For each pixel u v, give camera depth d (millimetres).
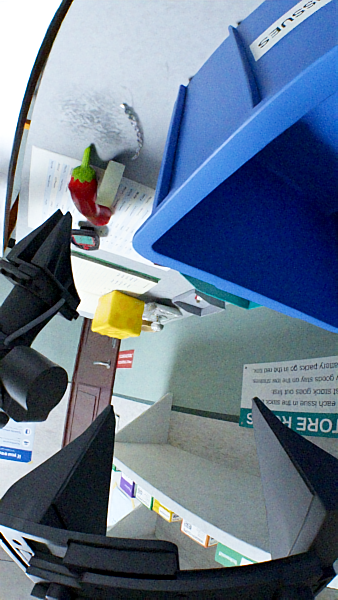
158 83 192
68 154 283
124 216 397
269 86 75
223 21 125
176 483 411
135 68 178
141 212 383
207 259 178
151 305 757
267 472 99
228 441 575
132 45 155
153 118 230
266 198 240
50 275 271
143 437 746
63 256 306
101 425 112
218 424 623
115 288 667
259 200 232
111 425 125
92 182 295
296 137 217
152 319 823
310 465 72
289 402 472
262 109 64
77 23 130
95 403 1482
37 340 2148
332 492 57
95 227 434
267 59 80
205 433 651
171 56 164
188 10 120
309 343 478
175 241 168
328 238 297
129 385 1141
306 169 253
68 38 144
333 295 265
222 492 376
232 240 196
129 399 1102
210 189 101
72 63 170
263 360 568
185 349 851
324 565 56
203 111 129
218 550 278
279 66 71
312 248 264
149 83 192
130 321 681
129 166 298
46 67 171
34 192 353
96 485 96
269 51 80
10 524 51
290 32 67
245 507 310
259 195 235
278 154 243
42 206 386
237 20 122
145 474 444
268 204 239
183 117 161
